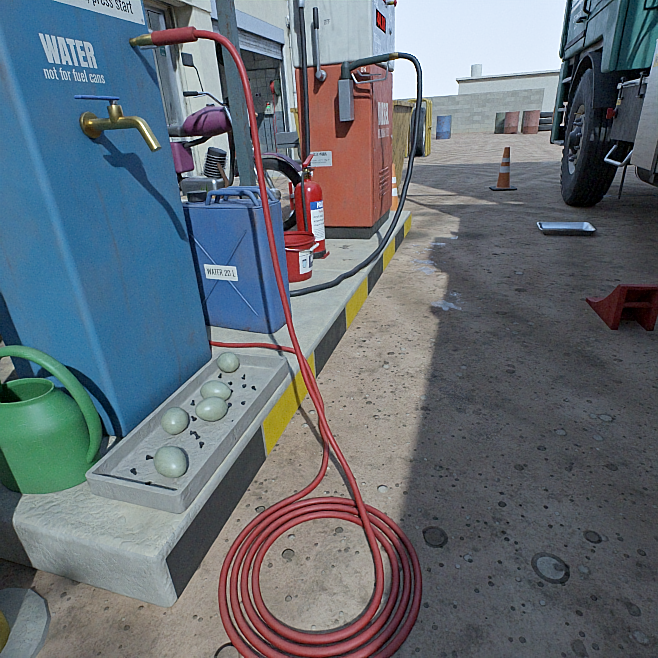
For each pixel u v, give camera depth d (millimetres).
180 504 815
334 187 2590
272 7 10062
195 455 956
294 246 1929
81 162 859
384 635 740
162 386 1147
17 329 979
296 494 1034
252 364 1298
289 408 1283
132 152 984
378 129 2560
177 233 1157
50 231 831
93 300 913
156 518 820
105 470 905
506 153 4973
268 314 1493
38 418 840
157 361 1120
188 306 1227
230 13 2491
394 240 2820
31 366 1020
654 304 1667
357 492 992
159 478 898
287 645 734
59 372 824
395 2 2555
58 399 872
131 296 1015
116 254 962
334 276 2070
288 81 11197
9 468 866
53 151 801
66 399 890
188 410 1113
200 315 1287
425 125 10685
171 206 1125
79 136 850
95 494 876
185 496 823
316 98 2413
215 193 1400
